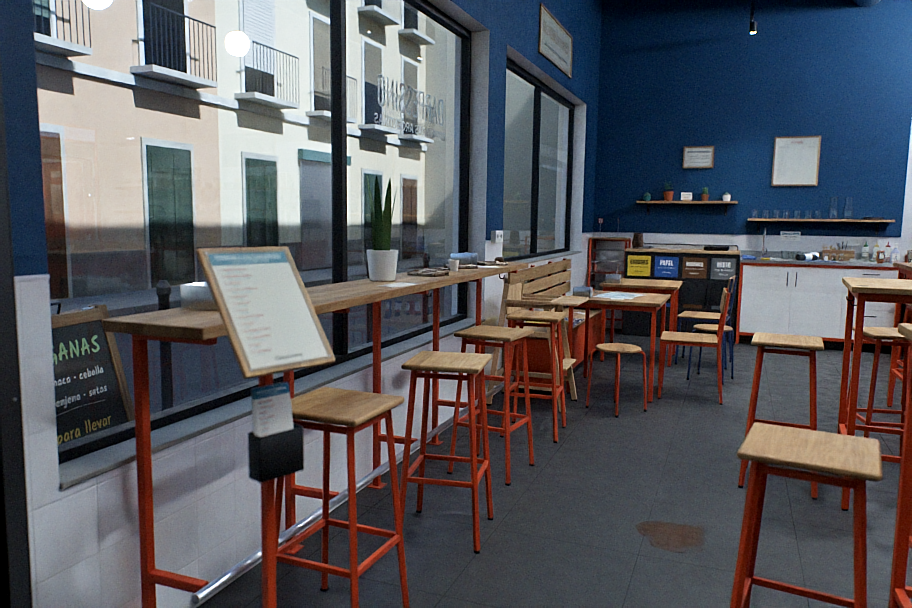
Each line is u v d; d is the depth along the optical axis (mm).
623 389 5729
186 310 2237
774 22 7940
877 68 7638
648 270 8237
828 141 7872
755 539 2146
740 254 8314
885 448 4337
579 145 8158
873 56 7640
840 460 1804
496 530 3120
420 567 2784
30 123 1810
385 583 2660
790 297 7690
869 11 7611
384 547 2330
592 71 8294
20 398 1716
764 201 8164
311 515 2611
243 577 2693
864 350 7525
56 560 1953
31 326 1843
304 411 2182
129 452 2195
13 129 1769
